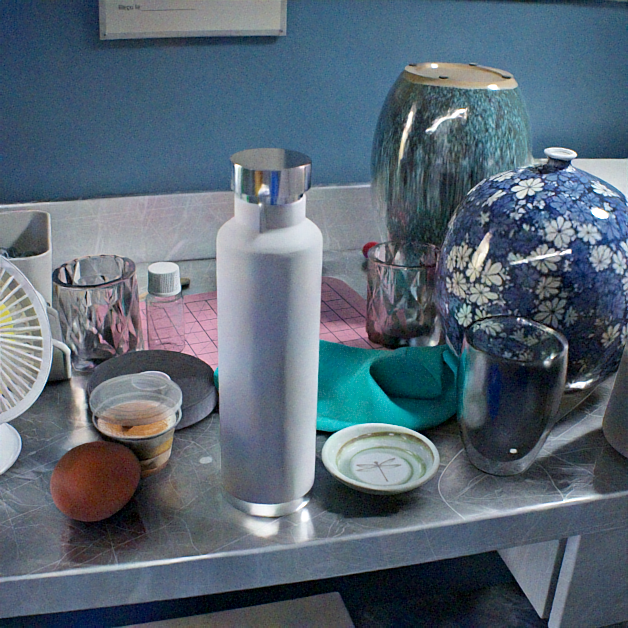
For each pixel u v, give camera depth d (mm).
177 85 1085
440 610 1478
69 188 1105
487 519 704
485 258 790
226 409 664
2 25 999
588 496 728
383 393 802
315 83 1129
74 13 1016
